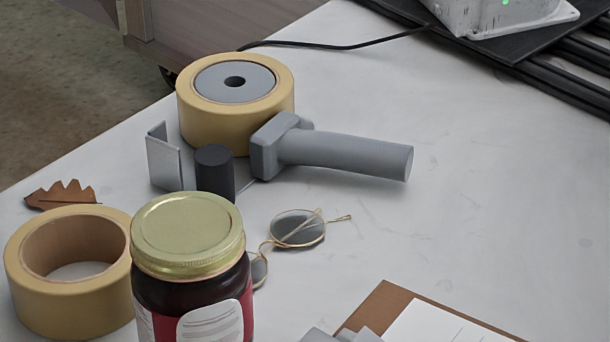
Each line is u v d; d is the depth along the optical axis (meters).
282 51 1.116
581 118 1.012
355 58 1.103
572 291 0.824
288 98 0.960
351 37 1.138
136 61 2.540
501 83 1.063
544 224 0.888
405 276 0.839
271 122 0.929
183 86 0.968
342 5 1.195
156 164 0.914
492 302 0.815
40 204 0.913
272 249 0.866
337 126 1.005
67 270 0.847
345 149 0.911
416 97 1.044
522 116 1.016
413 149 0.918
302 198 0.918
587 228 0.883
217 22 2.129
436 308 0.804
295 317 0.803
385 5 1.143
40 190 0.923
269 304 0.815
